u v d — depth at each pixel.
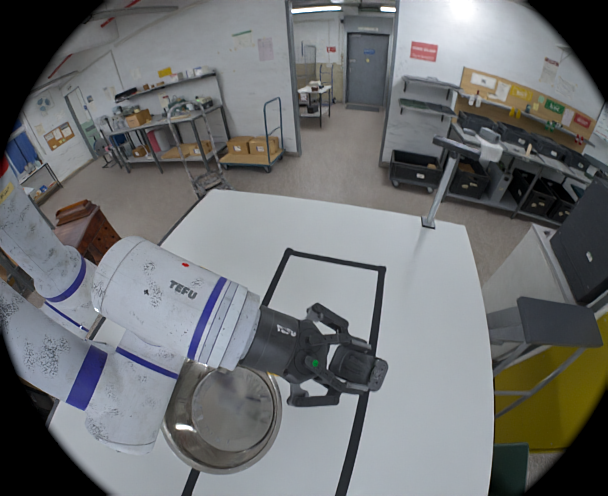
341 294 0.680
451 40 1.559
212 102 2.682
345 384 0.249
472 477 0.295
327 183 2.693
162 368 0.228
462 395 0.444
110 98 3.002
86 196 3.104
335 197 2.484
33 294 1.570
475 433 0.370
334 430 0.423
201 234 0.889
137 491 0.266
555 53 1.104
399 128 2.516
